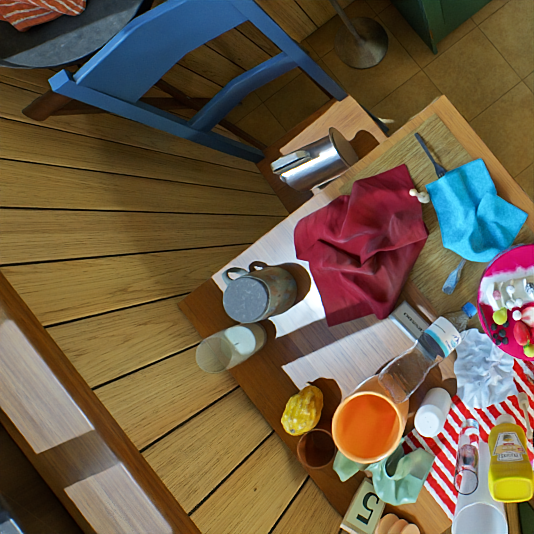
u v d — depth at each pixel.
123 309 0.558
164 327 0.592
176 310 0.632
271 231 0.604
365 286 0.583
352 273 0.597
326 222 0.590
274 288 0.545
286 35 0.650
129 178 0.753
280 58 0.691
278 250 0.602
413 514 0.586
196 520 0.452
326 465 0.549
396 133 0.612
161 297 0.625
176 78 1.148
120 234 0.643
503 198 0.608
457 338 0.528
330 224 0.591
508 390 0.588
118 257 0.609
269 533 0.513
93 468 0.410
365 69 1.368
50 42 0.570
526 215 0.606
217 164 1.095
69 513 0.410
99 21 0.572
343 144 0.822
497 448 0.502
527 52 1.375
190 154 1.006
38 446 0.410
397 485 0.560
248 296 0.529
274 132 1.355
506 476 0.445
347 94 0.901
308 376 0.594
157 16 0.512
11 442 0.410
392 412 0.582
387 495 0.555
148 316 0.582
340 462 0.533
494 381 0.576
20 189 0.551
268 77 0.719
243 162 1.249
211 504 0.477
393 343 0.597
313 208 0.606
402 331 0.598
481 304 0.513
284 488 0.575
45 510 0.397
